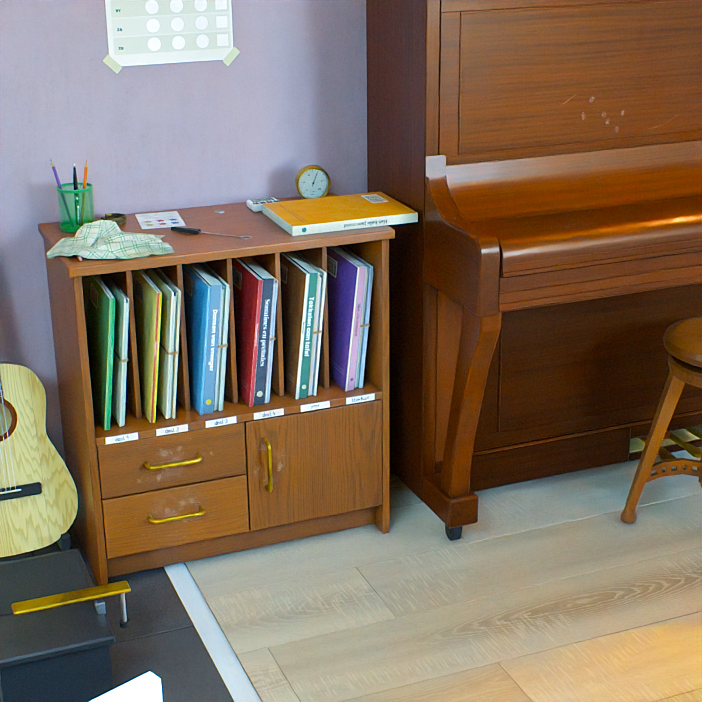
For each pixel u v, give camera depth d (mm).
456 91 2930
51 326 3155
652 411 3443
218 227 2990
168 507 2983
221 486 3016
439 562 3100
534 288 2849
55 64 2959
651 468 3213
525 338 3217
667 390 3130
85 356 2790
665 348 3392
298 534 3193
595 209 3026
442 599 2945
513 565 3083
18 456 2964
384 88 3107
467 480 3118
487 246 2764
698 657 2720
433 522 3287
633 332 3336
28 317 3127
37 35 2924
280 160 3237
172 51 3047
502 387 3239
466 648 2761
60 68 2966
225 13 3064
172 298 2864
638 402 3417
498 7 2901
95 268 2723
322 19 3159
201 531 3035
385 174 3176
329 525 3218
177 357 2914
